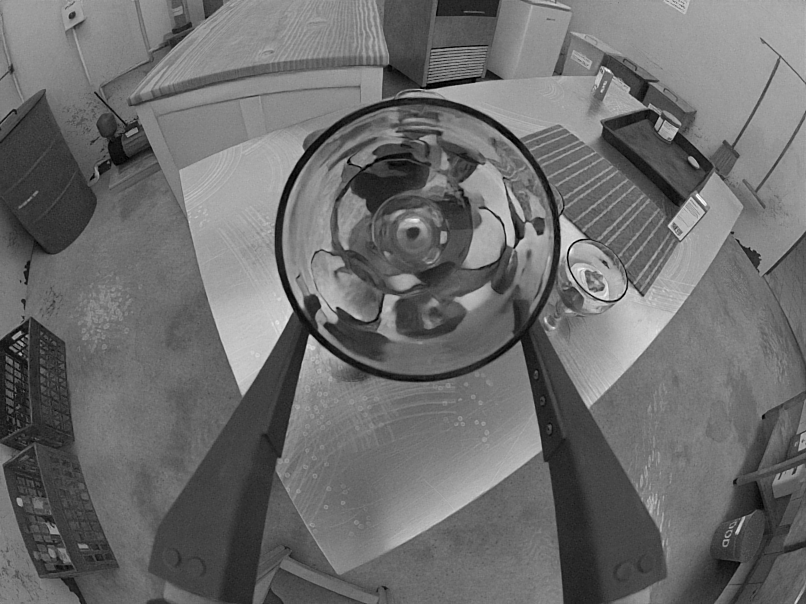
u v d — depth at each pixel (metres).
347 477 0.344
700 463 1.040
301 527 0.936
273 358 0.095
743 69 1.084
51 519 0.699
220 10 0.926
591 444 0.070
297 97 0.703
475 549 0.928
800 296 1.666
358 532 0.313
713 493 0.952
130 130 1.456
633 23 1.717
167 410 1.075
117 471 0.917
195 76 0.581
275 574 0.754
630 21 1.728
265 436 0.077
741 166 1.535
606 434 1.133
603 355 0.431
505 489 1.036
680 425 1.140
